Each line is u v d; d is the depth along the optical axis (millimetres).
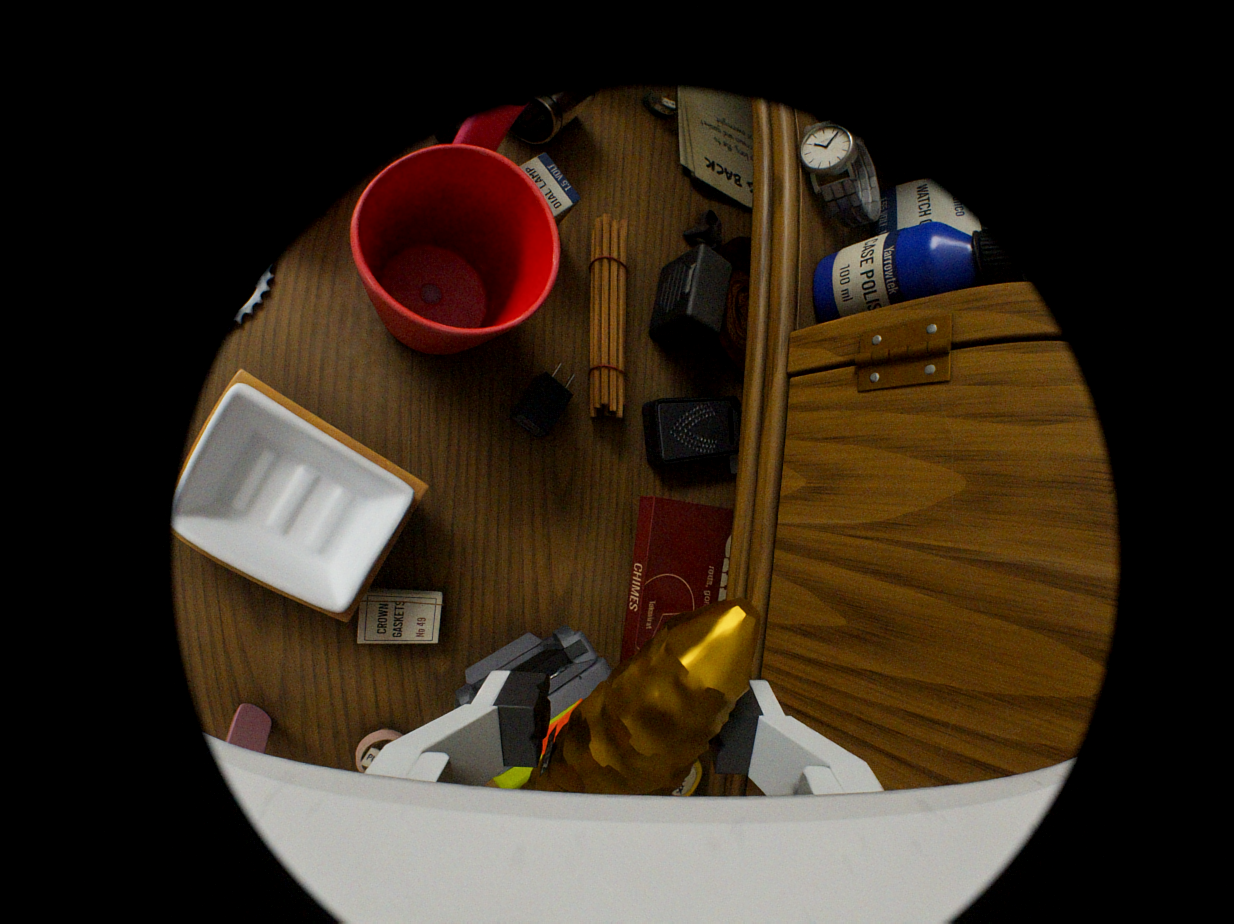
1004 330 123
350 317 236
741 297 418
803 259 199
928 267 156
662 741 81
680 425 373
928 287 162
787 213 191
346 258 226
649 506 320
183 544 199
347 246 224
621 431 363
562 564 350
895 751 163
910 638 158
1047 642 119
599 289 308
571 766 90
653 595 330
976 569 138
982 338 130
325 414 238
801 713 202
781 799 59
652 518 317
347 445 221
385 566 274
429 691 303
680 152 341
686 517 337
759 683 105
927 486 151
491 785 322
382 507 237
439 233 238
